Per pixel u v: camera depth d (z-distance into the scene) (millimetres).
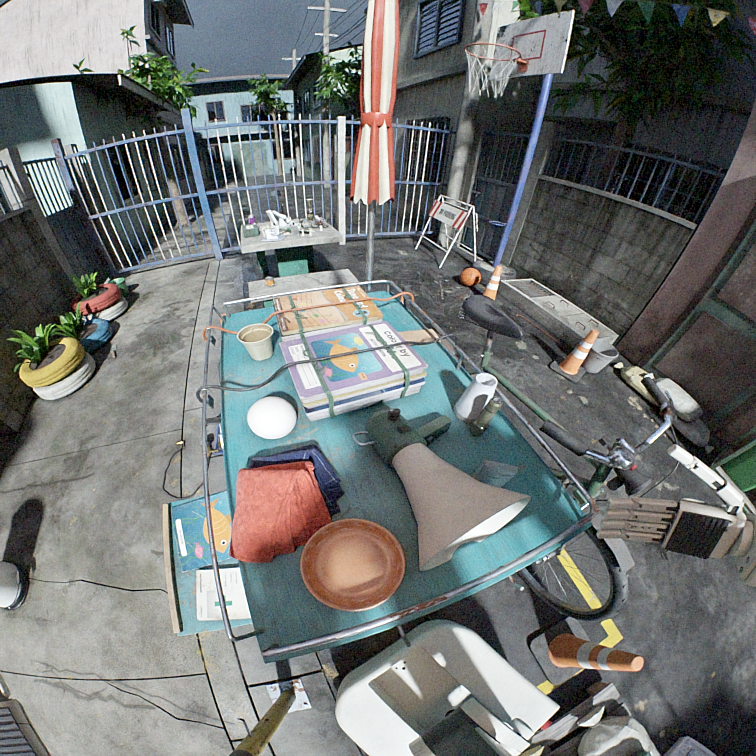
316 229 2401
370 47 436
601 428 1746
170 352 2105
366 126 608
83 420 1547
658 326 2011
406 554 426
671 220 1597
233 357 761
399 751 399
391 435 503
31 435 1393
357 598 365
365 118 592
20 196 1430
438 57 2778
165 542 645
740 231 1144
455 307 2802
